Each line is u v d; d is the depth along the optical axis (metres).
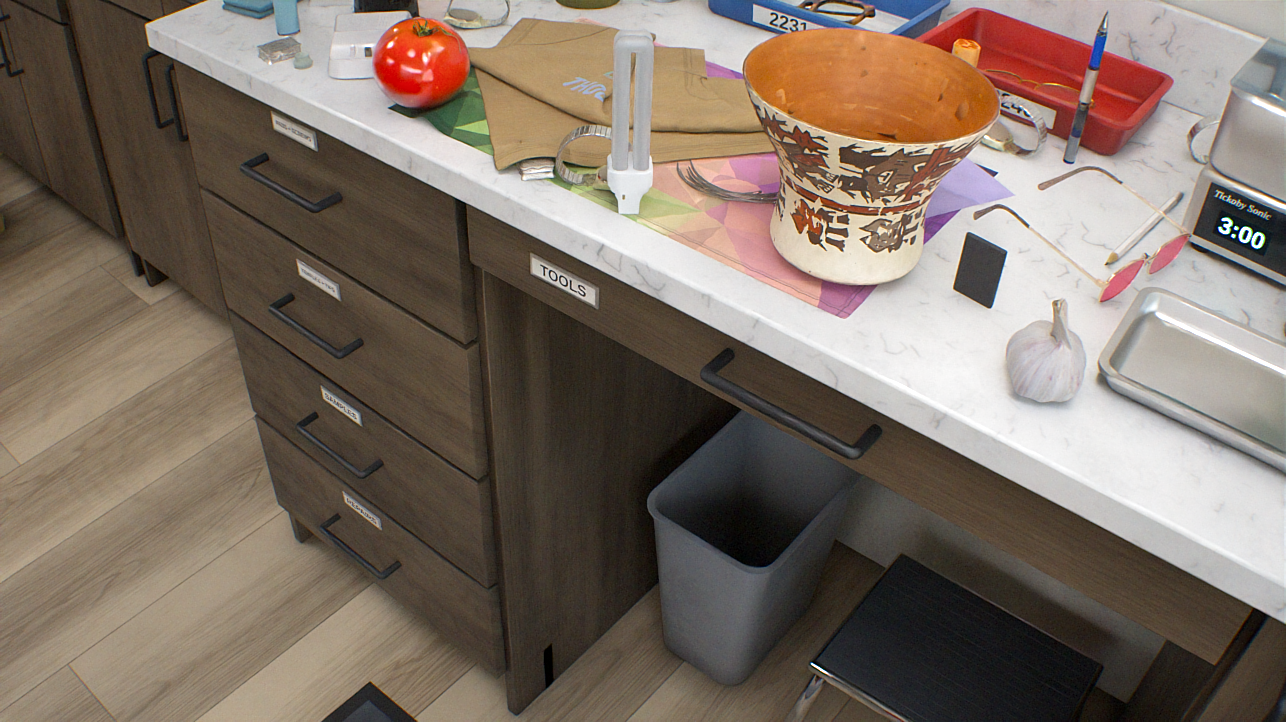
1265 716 0.615
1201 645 0.664
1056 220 0.875
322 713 1.499
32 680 1.503
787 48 0.786
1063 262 0.827
